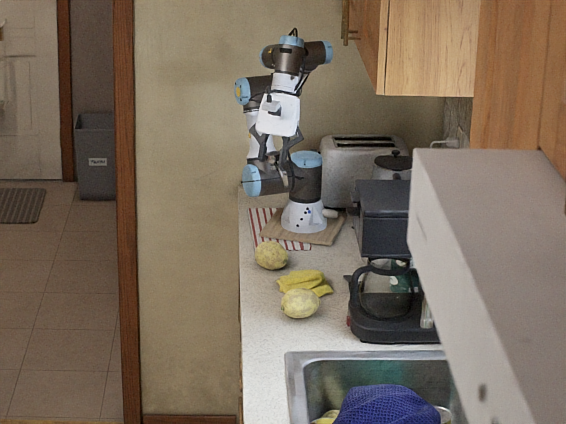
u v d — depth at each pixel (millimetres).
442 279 1130
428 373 2701
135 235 3712
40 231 5593
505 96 1483
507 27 1469
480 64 1624
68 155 6150
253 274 3087
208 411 3976
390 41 2709
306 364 2657
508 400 856
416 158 1290
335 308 2918
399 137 3555
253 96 2989
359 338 2759
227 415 3979
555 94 1248
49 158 6167
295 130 2965
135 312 3810
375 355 2696
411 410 2516
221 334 3869
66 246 5441
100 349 4550
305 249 3237
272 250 3079
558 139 1238
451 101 3490
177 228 3724
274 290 3003
